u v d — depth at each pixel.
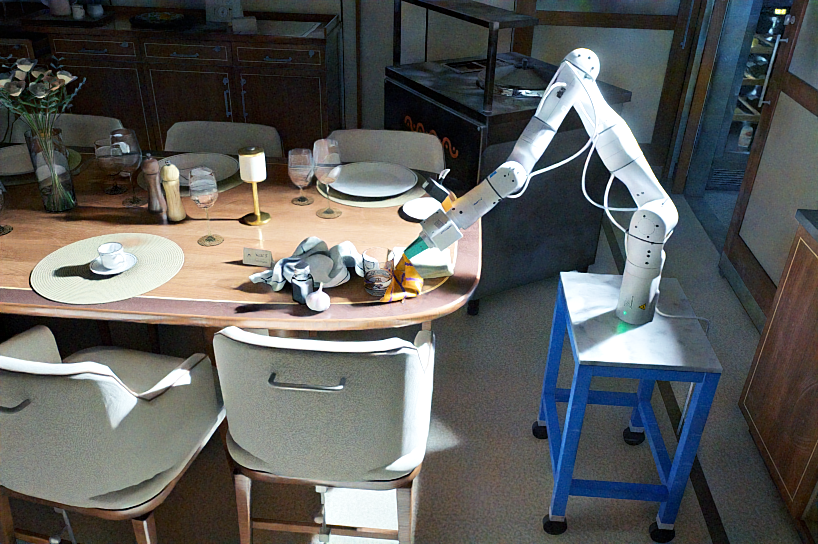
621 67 4.117
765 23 4.292
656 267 1.769
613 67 4.121
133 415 1.482
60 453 1.484
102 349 1.988
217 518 2.069
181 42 3.845
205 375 1.736
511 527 2.066
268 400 1.541
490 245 2.876
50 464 1.512
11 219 2.078
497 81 2.806
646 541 2.035
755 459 2.332
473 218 1.722
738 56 3.798
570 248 3.140
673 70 4.093
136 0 4.199
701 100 3.965
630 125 4.285
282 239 2.009
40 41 3.879
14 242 1.954
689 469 1.869
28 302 1.692
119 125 2.695
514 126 2.653
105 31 3.836
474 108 2.618
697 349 1.762
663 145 4.322
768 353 2.193
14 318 2.941
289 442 1.608
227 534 2.020
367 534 1.831
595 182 3.026
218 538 2.008
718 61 3.820
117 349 1.993
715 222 3.921
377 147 2.666
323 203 2.230
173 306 1.692
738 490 2.213
